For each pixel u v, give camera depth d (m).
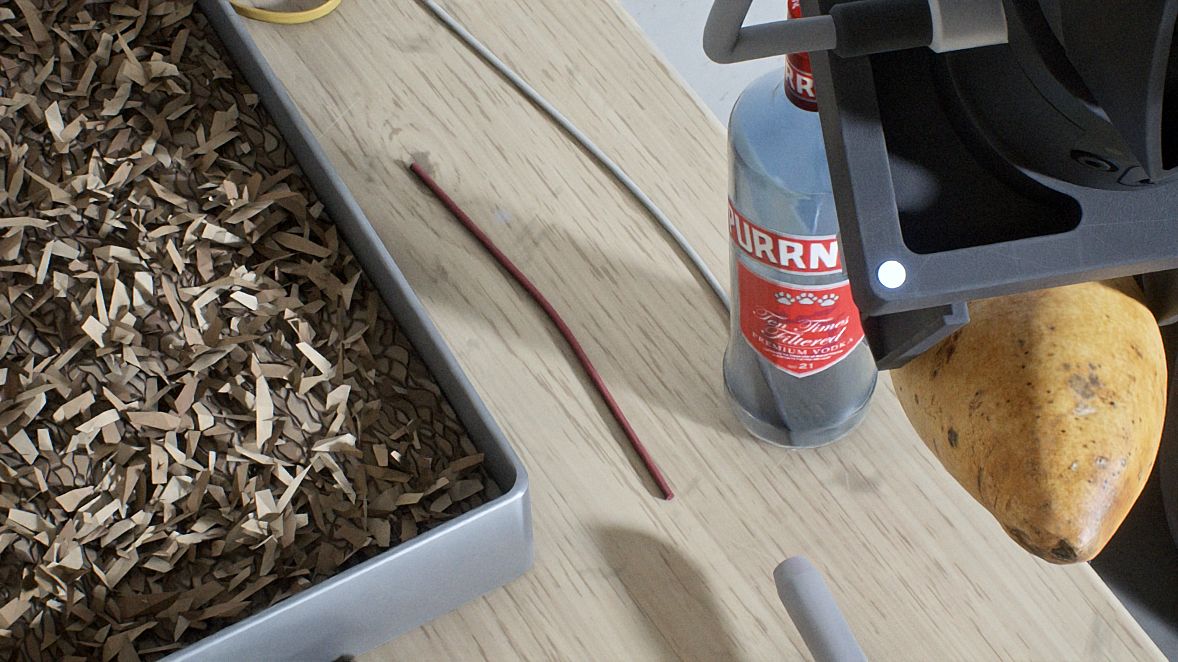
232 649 0.701
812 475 0.764
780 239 0.691
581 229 0.812
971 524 0.754
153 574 0.725
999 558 0.748
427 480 0.739
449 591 0.733
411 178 0.823
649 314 0.795
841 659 0.708
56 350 0.762
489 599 0.745
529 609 0.743
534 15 0.857
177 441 0.748
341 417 0.749
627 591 0.746
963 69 0.497
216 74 0.815
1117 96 0.424
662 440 0.771
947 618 0.738
